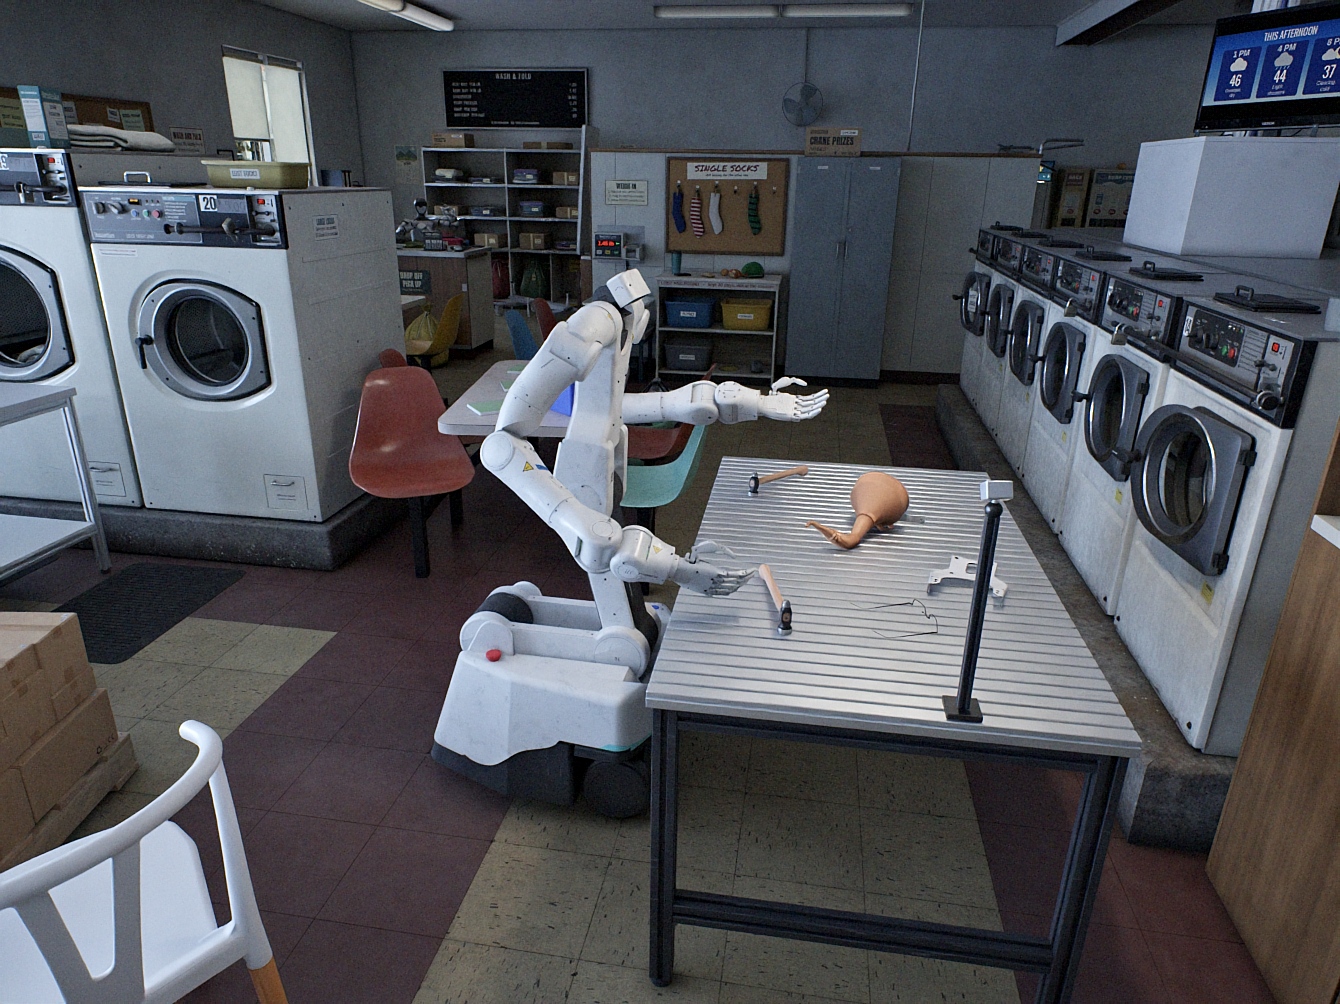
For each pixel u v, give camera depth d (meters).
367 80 10.423
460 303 5.777
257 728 2.630
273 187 3.426
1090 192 9.336
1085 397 3.128
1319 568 1.770
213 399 3.574
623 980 1.830
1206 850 2.201
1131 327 2.840
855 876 2.113
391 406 3.576
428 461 3.611
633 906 2.015
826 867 2.139
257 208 3.243
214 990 1.793
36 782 2.065
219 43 8.107
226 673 2.912
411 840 2.202
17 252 3.466
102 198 3.298
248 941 1.394
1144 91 9.164
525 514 4.302
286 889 2.046
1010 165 6.503
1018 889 2.082
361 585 3.542
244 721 2.662
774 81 9.707
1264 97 3.688
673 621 1.807
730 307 6.826
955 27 9.245
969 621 1.461
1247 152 3.439
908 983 1.835
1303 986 1.720
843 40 9.457
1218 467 2.101
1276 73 3.631
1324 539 1.760
